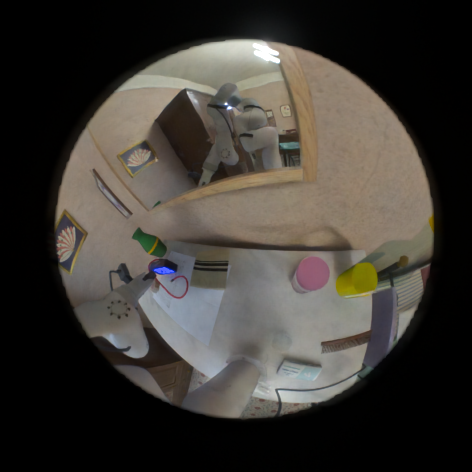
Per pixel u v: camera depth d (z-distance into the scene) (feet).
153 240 1.433
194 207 0.913
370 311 0.297
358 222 0.537
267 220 0.836
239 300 0.859
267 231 0.963
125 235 2.178
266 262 1.016
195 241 1.721
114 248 1.737
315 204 0.578
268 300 0.783
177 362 1.120
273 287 0.842
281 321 0.629
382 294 0.470
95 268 0.920
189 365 1.383
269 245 1.184
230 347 0.567
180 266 1.357
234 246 1.447
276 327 0.608
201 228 1.238
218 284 0.994
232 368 0.325
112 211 1.669
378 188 0.274
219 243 1.493
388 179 0.189
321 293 0.645
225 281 1.010
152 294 1.176
